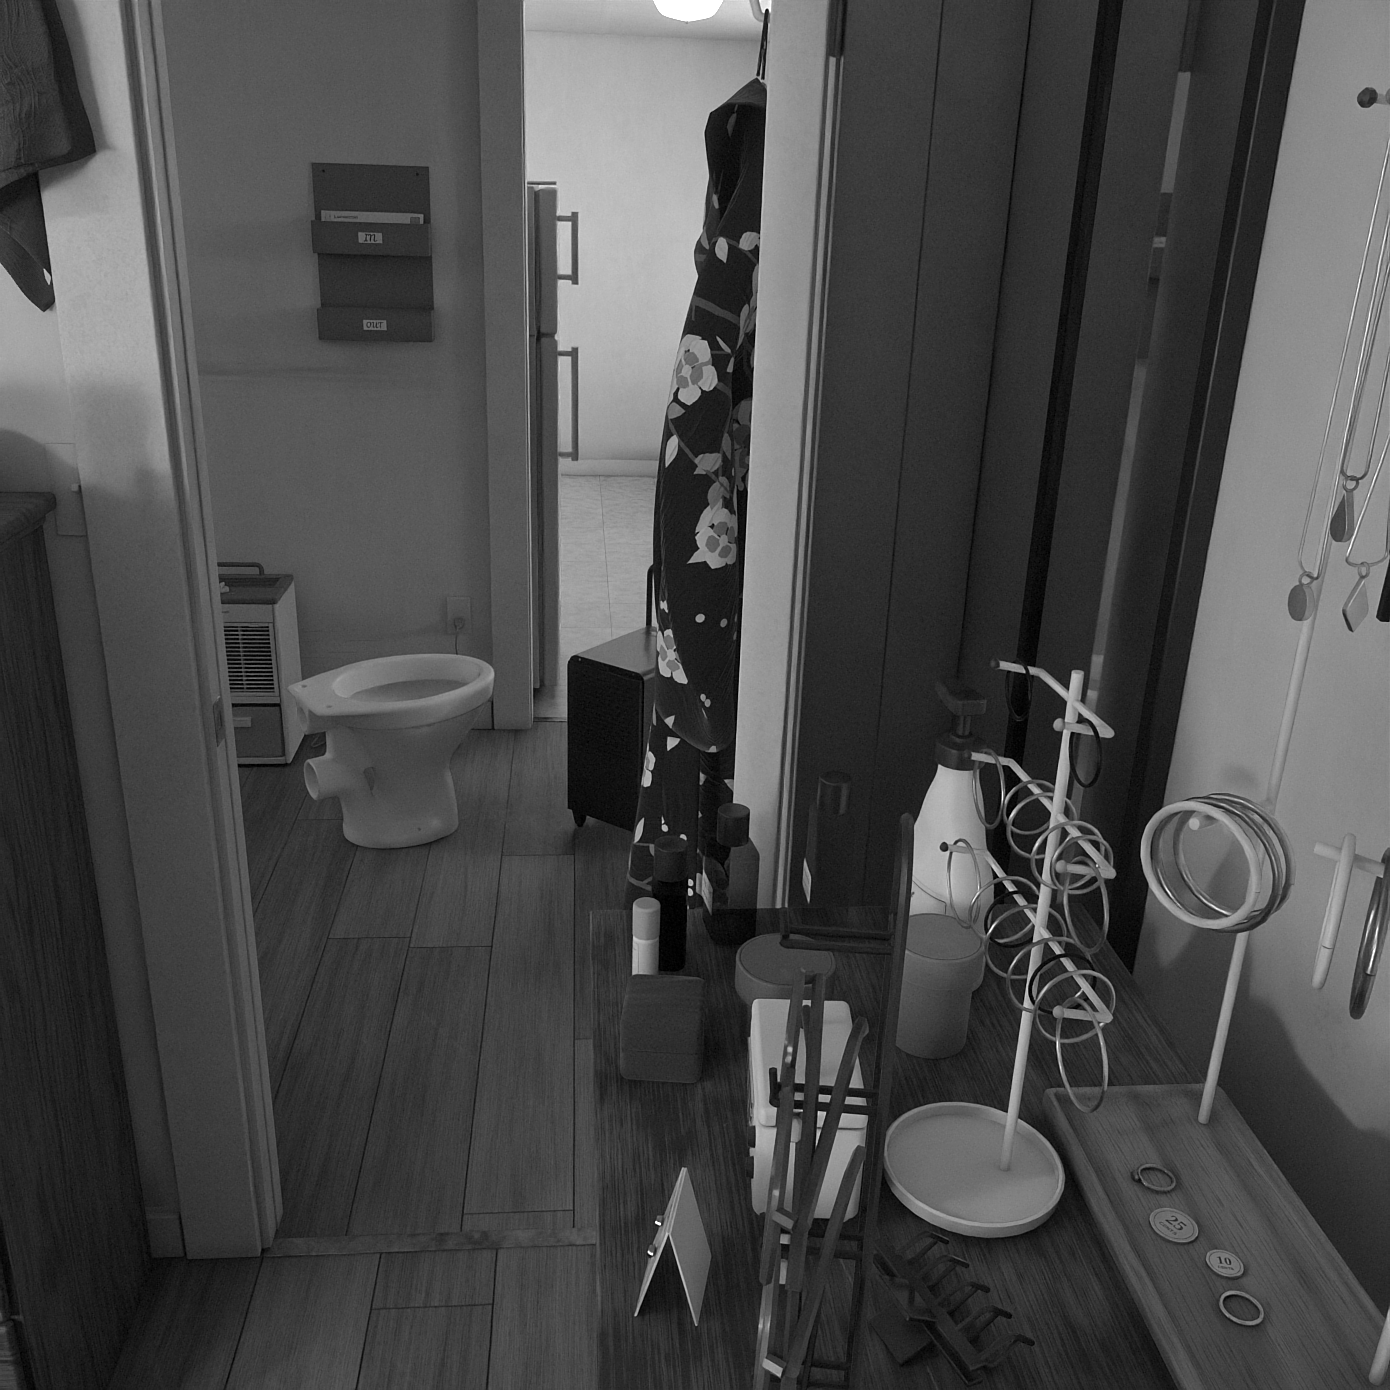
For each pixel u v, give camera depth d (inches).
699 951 37.01
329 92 132.21
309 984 107.40
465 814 136.83
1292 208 37.52
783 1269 18.41
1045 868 26.18
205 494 66.24
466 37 131.48
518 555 150.43
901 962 15.97
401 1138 90.68
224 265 137.23
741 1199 28.03
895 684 70.13
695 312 44.15
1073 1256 26.84
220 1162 77.54
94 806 69.49
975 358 64.21
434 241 138.15
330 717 123.75
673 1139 29.72
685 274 281.10
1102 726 23.70
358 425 144.32
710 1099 31.06
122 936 72.40
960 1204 27.84
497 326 141.12
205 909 71.45
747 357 46.65
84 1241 68.07
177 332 62.01
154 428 62.08
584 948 113.82
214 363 140.68
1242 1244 26.76
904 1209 27.92
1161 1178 28.49
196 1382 71.92
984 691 65.89
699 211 276.73
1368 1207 33.90
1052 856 26.03
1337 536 23.84
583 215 275.06
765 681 38.05
